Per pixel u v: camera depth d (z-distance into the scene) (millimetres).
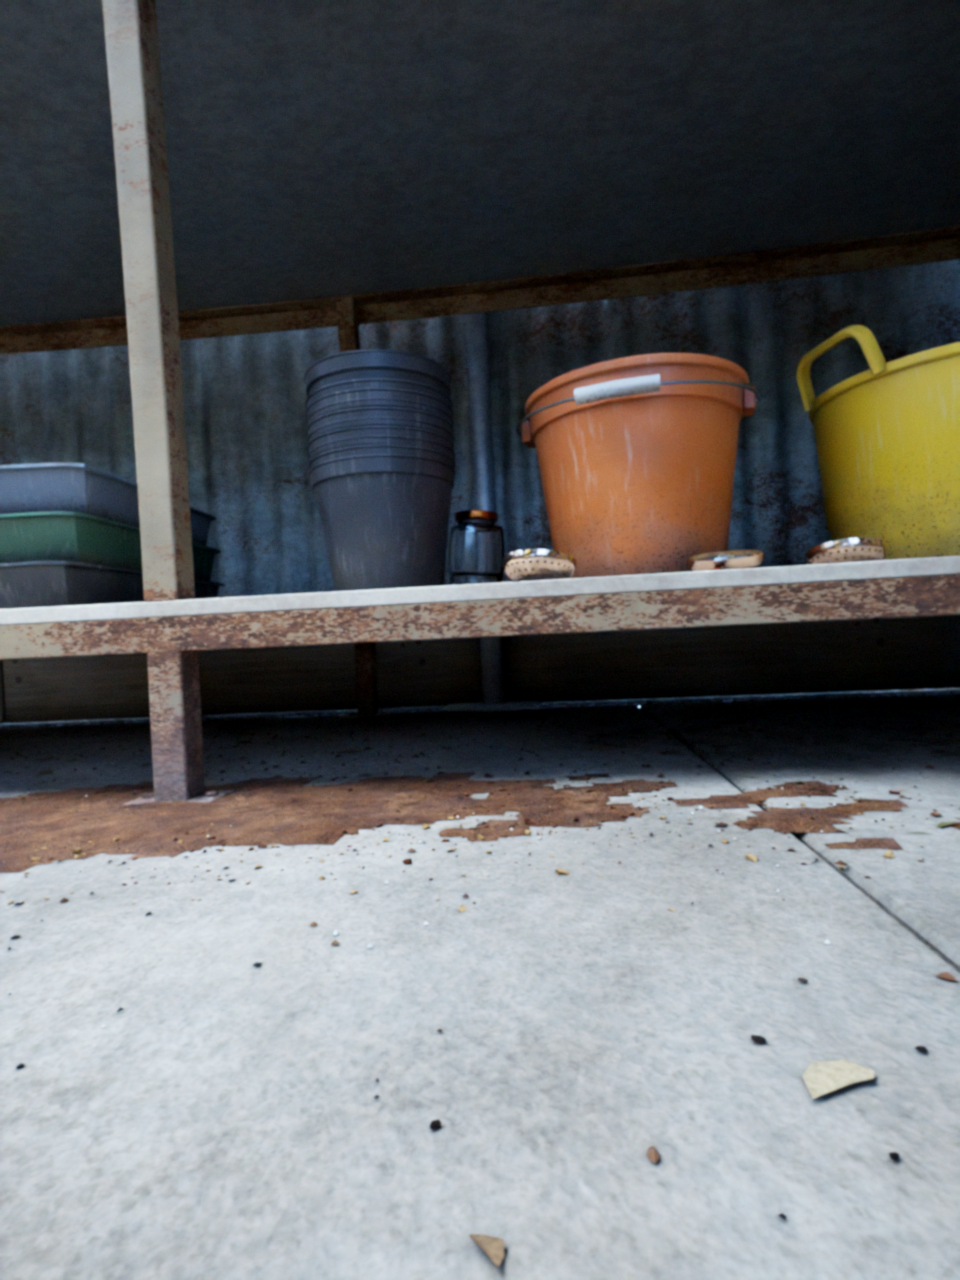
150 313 657
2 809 667
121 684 1569
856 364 1398
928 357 757
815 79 882
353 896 397
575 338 1458
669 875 407
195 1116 219
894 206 1157
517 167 1006
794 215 1162
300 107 881
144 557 661
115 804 669
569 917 354
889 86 902
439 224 1131
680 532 781
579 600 617
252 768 835
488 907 371
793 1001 268
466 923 352
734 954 307
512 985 288
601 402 771
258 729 1231
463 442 1496
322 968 312
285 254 1198
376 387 791
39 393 1598
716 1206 177
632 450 770
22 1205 190
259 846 500
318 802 629
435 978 297
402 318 1368
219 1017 276
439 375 839
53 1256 174
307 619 645
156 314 656
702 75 863
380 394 790
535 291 1340
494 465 1487
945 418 758
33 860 502
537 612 621
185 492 683
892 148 1017
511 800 603
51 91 847
